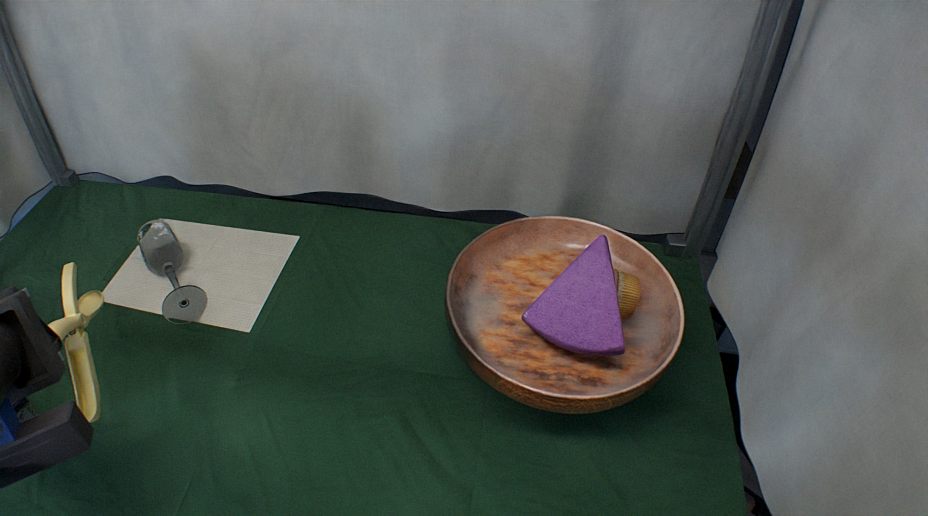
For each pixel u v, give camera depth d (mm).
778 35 588
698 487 561
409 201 937
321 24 744
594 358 611
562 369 599
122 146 922
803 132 553
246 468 567
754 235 669
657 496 556
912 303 348
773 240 628
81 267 797
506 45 726
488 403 651
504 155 856
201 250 841
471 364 575
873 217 413
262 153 893
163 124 888
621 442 610
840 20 466
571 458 595
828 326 461
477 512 544
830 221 502
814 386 474
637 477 575
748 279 688
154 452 568
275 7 725
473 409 644
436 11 692
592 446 607
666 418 634
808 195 554
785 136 589
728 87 707
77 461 543
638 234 899
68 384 625
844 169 487
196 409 620
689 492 557
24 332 317
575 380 587
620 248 724
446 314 616
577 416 638
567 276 592
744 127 684
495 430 623
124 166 951
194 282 786
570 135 779
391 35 731
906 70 376
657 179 821
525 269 719
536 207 899
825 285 485
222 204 934
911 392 342
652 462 589
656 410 644
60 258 811
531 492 563
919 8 355
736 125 684
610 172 837
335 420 625
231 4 717
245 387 651
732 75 694
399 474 576
